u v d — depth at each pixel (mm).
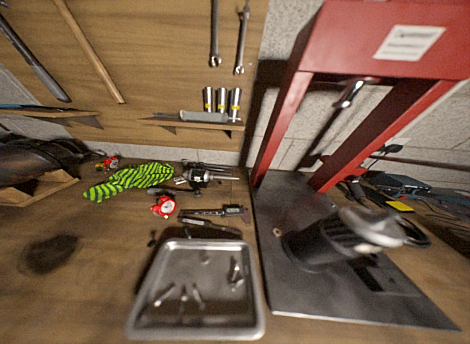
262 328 161
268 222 326
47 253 239
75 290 197
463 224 373
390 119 269
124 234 283
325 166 433
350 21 166
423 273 248
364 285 218
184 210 357
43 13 297
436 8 154
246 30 293
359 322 180
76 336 160
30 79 403
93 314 177
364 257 258
